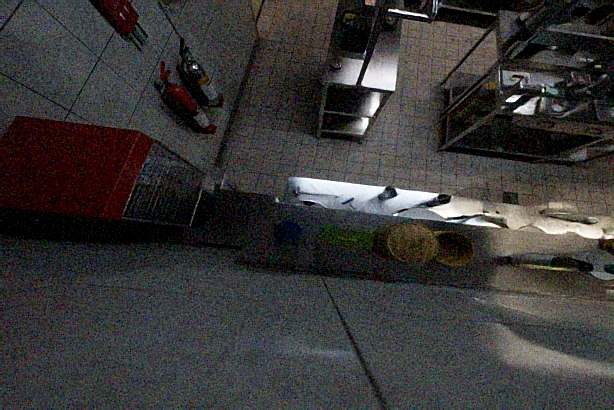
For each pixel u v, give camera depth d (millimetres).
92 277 322
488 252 702
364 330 230
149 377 126
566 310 458
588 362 211
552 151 2432
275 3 2883
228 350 163
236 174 2260
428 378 154
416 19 1083
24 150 663
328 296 359
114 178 662
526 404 137
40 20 739
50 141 676
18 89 719
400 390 138
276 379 136
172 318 209
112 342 157
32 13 717
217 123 2074
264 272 530
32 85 750
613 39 1495
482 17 3108
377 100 1971
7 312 186
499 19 1865
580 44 1543
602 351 244
